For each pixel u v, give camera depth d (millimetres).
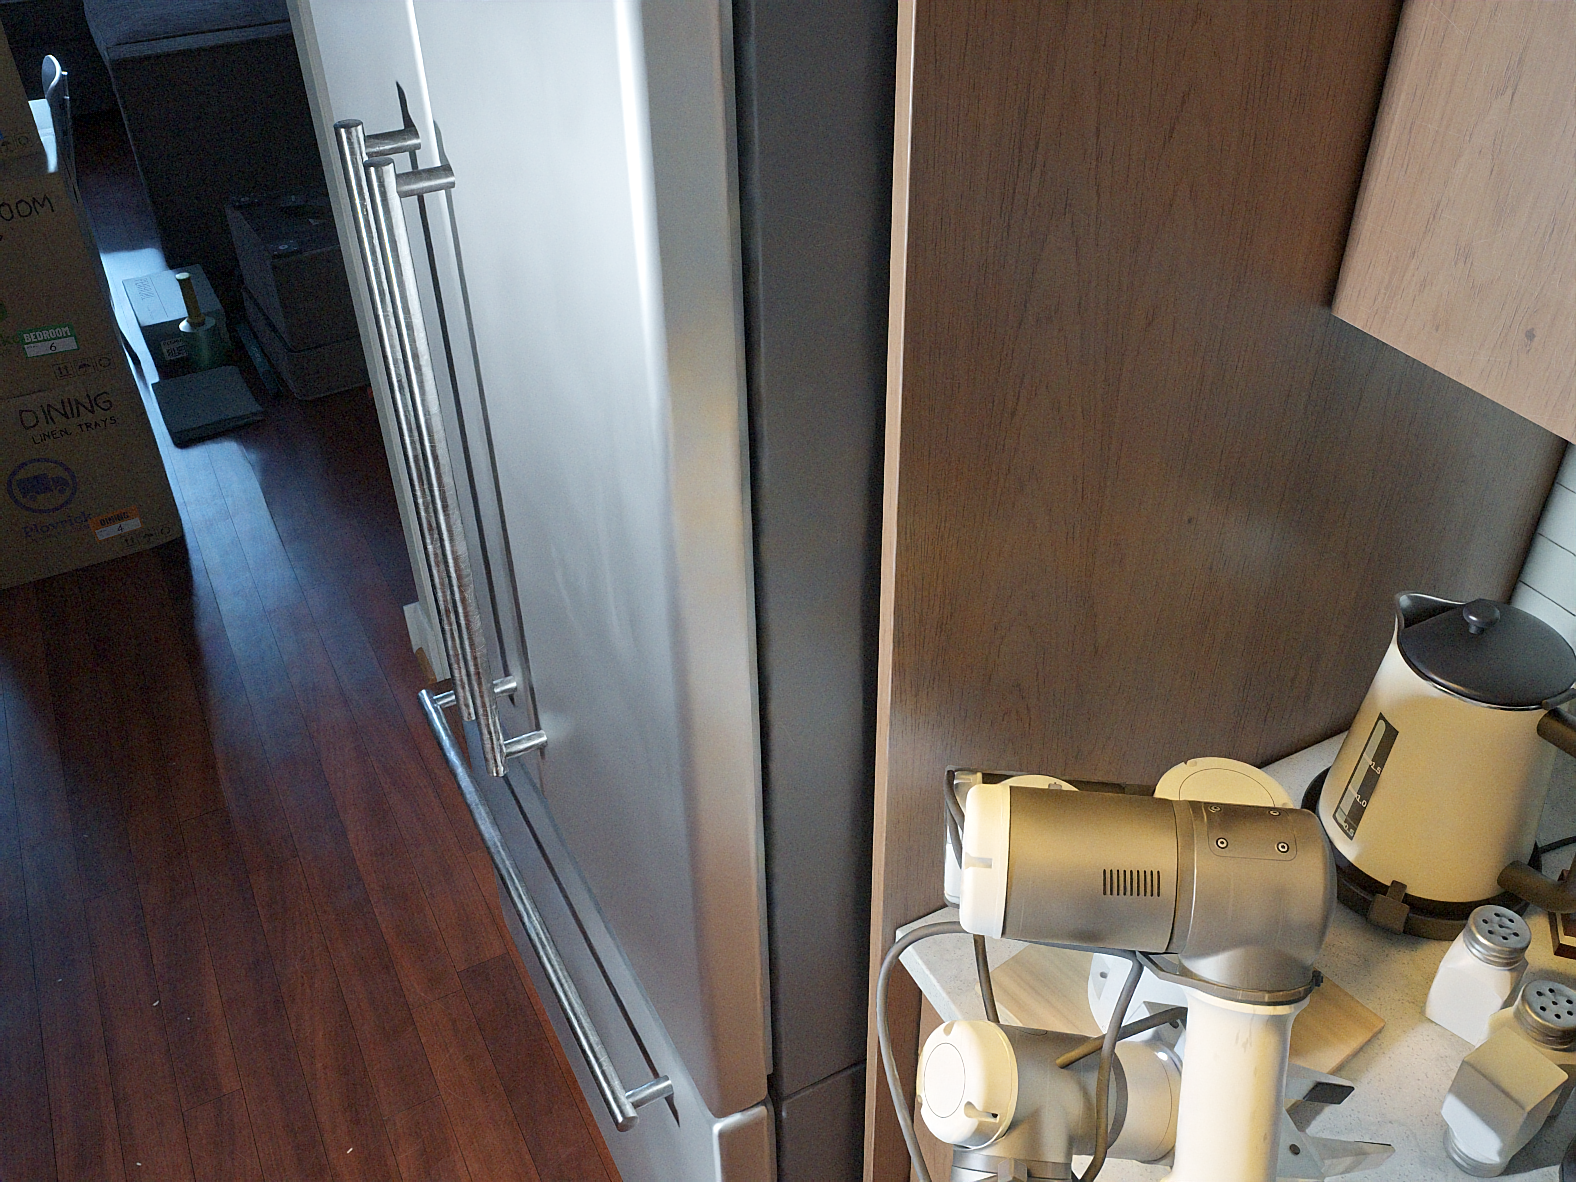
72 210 2647
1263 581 1071
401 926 2248
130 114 3746
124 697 2699
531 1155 1930
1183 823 673
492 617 1431
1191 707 1119
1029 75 723
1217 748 1172
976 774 938
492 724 1310
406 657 2780
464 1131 1960
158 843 2398
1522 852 1050
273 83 3866
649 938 1196
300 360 3513
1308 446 1006
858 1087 1259
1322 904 651
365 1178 1907
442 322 1215
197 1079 2033
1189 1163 697
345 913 2271
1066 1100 733
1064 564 949
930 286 767
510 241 931
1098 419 887
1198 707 1124
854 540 889
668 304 733
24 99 2618
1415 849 1045
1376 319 898
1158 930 665
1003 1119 717
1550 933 1074
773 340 776
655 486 804
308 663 2770
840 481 856
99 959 2206
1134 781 1139
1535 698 964
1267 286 894
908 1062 1212
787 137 713
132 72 3690
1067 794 693
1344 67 823
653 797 1031
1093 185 782
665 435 779
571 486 978
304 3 1972
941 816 1039
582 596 1046
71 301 2733
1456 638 1007
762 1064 1167
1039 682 1007
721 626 875
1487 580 1233
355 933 2238
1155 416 911
